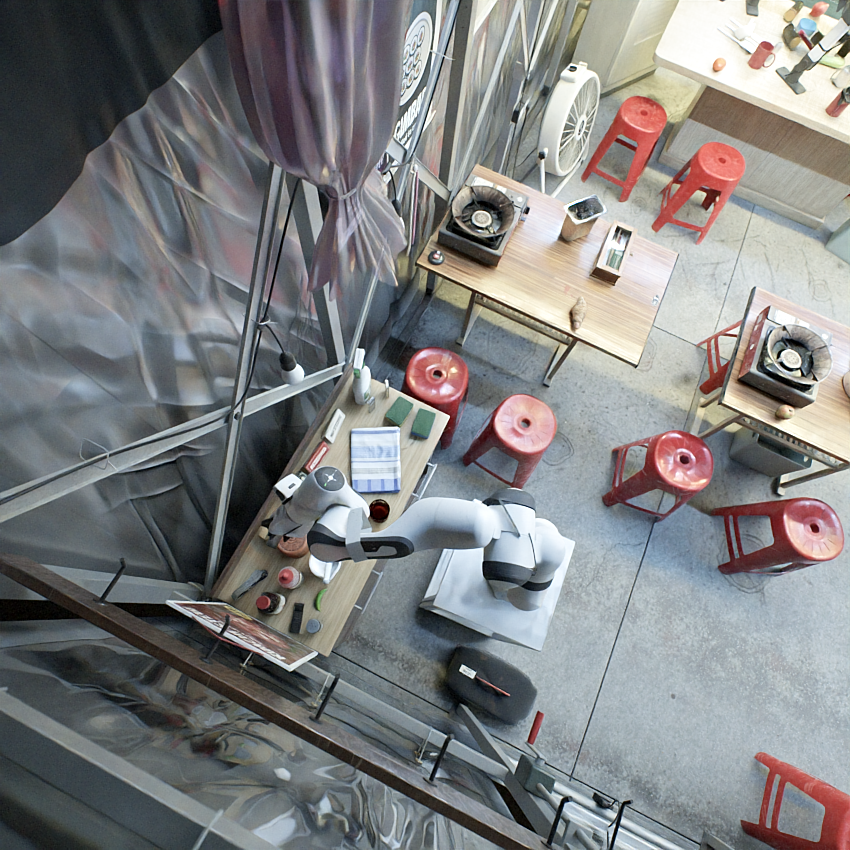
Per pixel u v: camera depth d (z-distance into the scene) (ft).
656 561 8.421
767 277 10.575
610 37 10.769
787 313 6.926
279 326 6.758
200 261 4.728
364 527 3.921
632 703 7.675
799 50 9.220
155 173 3.792
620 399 9.355
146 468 8.244
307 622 4.805
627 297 7.156
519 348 9.531
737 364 6.942
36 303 3.363
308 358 8.254
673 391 9.501
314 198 3.797
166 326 4.692
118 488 8.103
